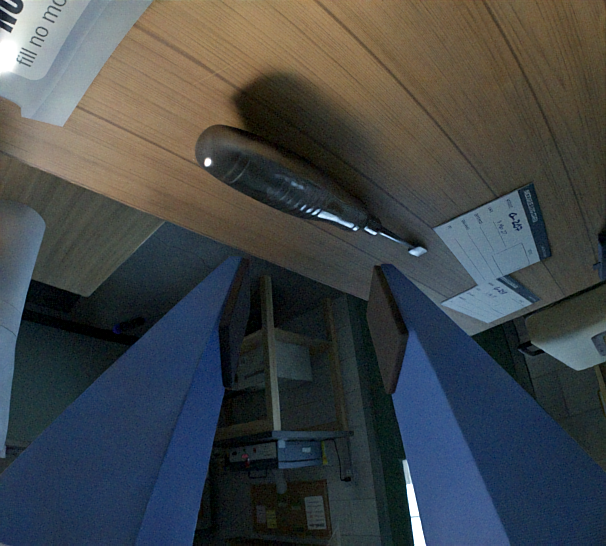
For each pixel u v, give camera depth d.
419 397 0.063
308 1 0.122
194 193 0.207
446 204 0.237
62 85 0.129
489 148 0.195
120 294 2.127
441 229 0.260
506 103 0.167
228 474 2.665
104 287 2.037
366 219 0.216
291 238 0.256
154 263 1.875
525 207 0.244
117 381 0.050
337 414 2.063
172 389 0.050
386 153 0.195
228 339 0.072
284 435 1.676
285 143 0.183
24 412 1.866
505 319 0.458
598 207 0.252
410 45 0.140
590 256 0.326
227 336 0.072
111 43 0.120
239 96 0.156
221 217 0.229
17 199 0.428
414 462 0.061
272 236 0.252
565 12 0.122
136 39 0.125
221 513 2.586
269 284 2.077
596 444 1.166
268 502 2.279
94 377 2.296
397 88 0.159
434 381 0.057
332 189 0.189
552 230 0.277
